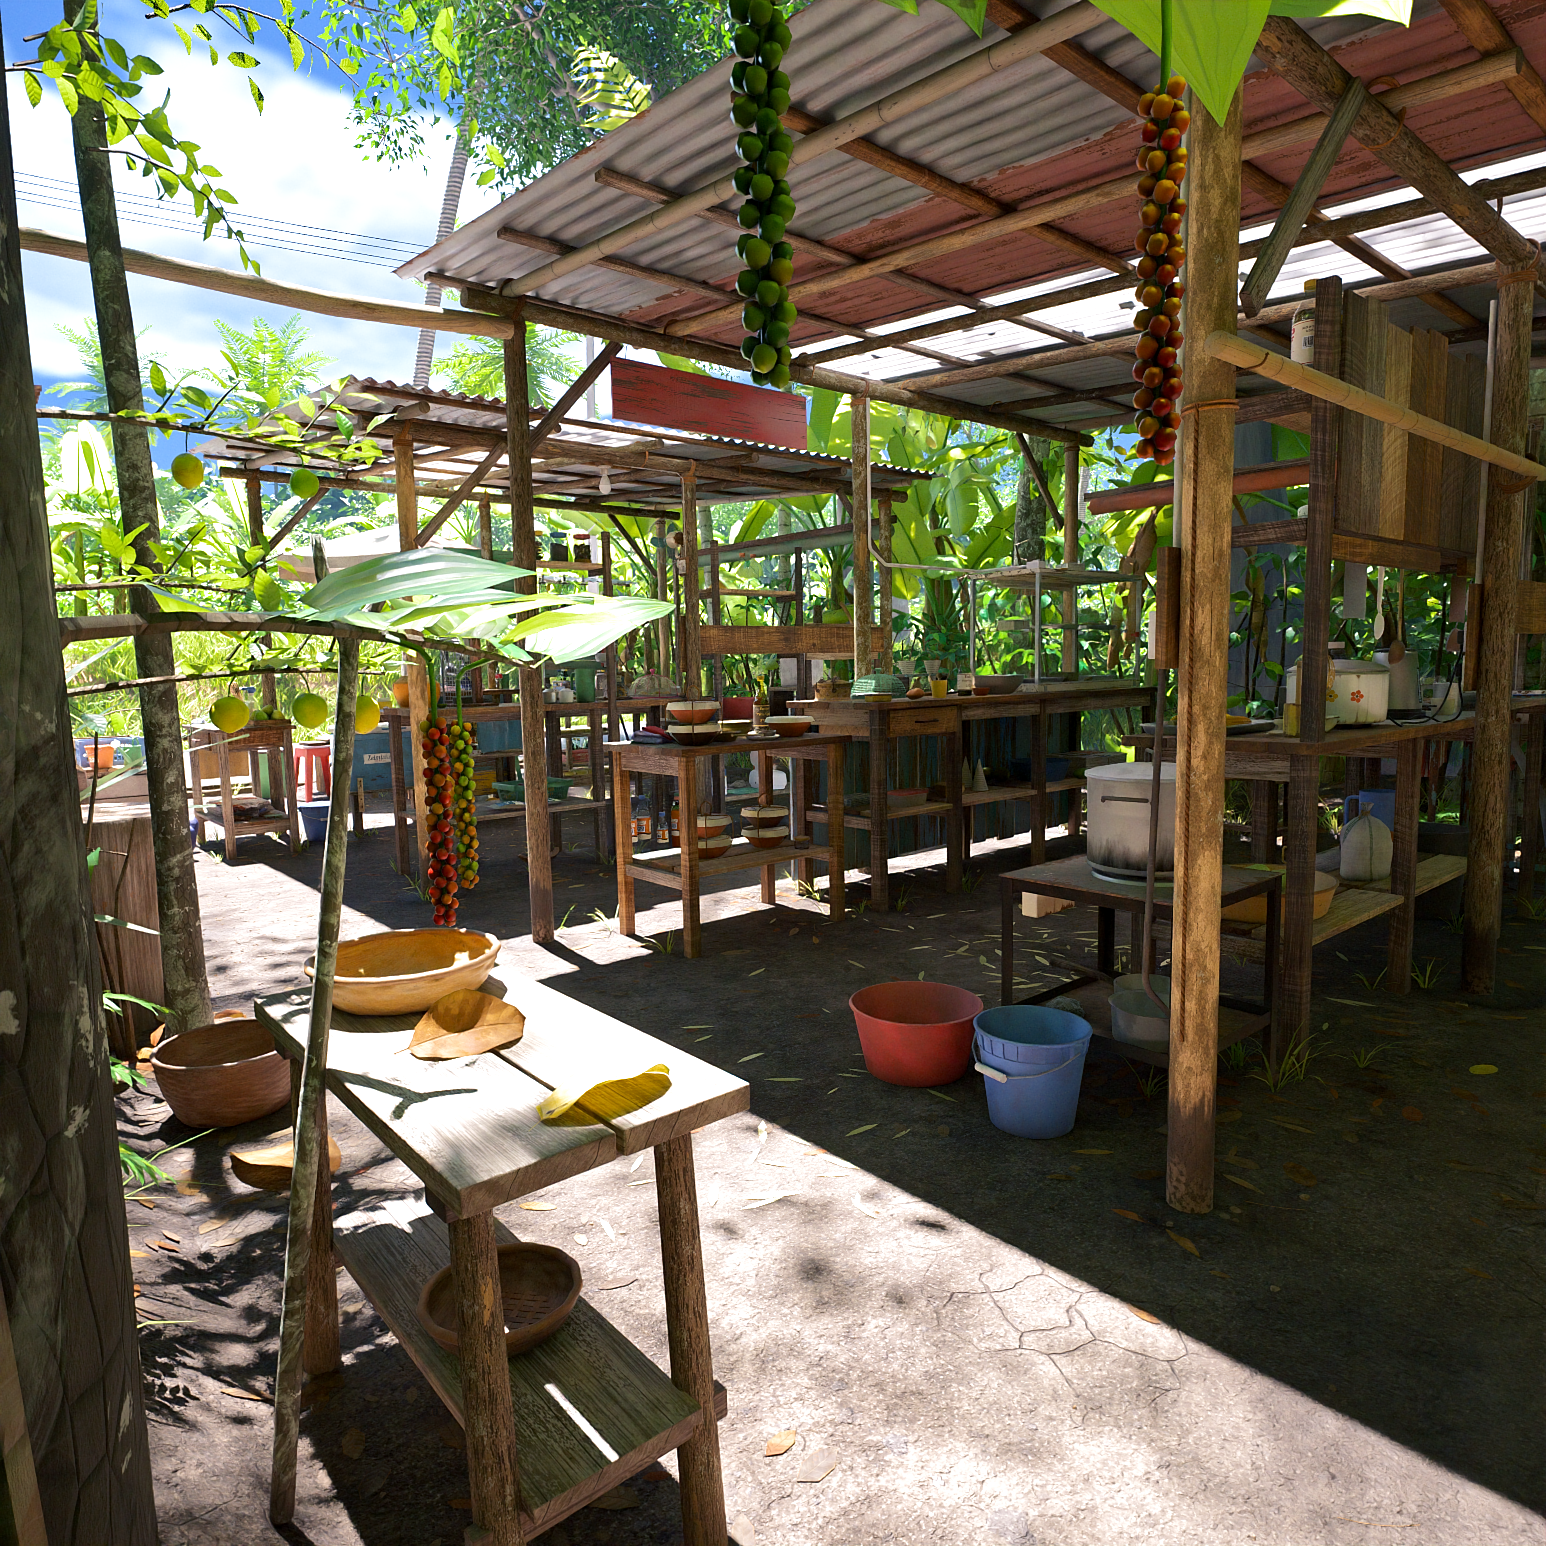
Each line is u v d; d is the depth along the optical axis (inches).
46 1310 8.67
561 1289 50.66
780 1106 90.58
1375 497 96.63
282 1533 44.68
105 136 93.78
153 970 115.43
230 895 184.77
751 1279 65.04
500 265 135.90
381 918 164.51
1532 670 201.37
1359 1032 105.08
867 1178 77.51
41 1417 8.62
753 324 7.72
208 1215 74.36
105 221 93.28
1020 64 82.75
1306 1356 56.71
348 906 173.68
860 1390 54.85
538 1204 74.67
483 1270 37.87
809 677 237.34
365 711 59.09
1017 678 182.08
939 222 116.26
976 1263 66.21
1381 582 106.09
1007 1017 90.13
